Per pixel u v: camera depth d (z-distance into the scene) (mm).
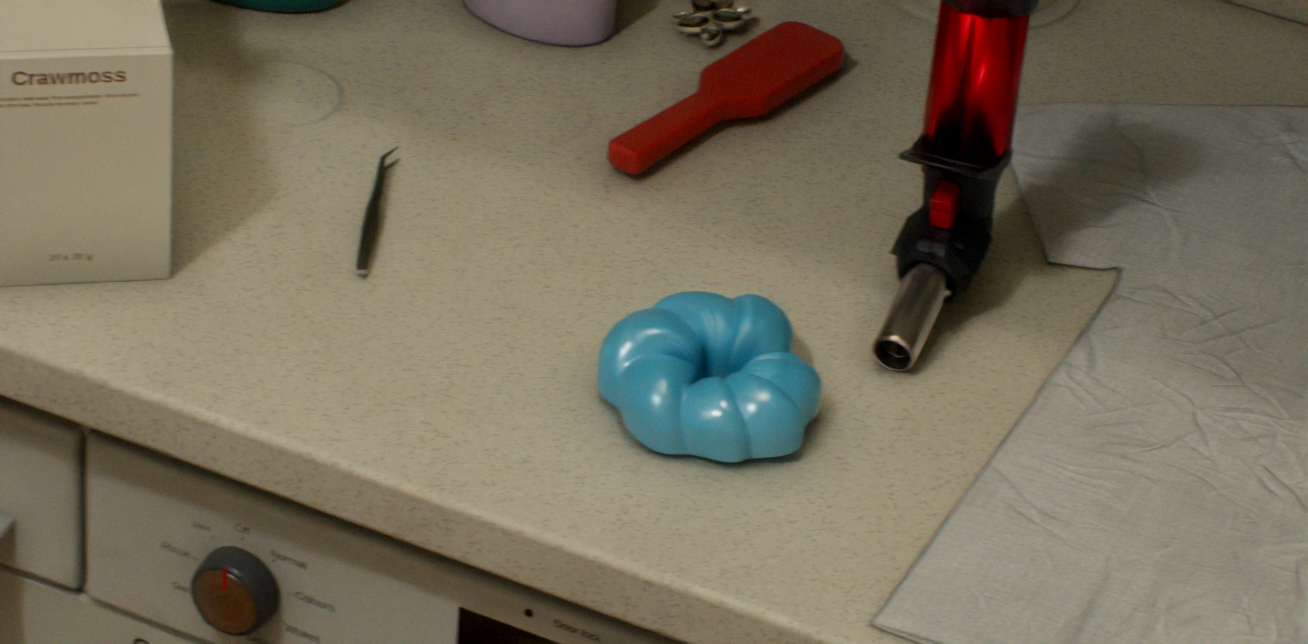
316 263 1936
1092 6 2231
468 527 1776
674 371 1815
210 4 2153
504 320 1906
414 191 2002
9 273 1892
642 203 2009
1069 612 1732
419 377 1858
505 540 1770
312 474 1805
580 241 1973
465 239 1966
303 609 1900
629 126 2075
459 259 1950
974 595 1736
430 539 1791
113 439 1914
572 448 1818
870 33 2183
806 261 1973
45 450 1929
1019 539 1776
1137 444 1848
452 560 1852
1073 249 1994
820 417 1855
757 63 2103
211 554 1900
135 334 1870
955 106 1896
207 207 1973
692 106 2058
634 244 1974
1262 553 1781
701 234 1988
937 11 2203
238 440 1816
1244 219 2033
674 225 1993
